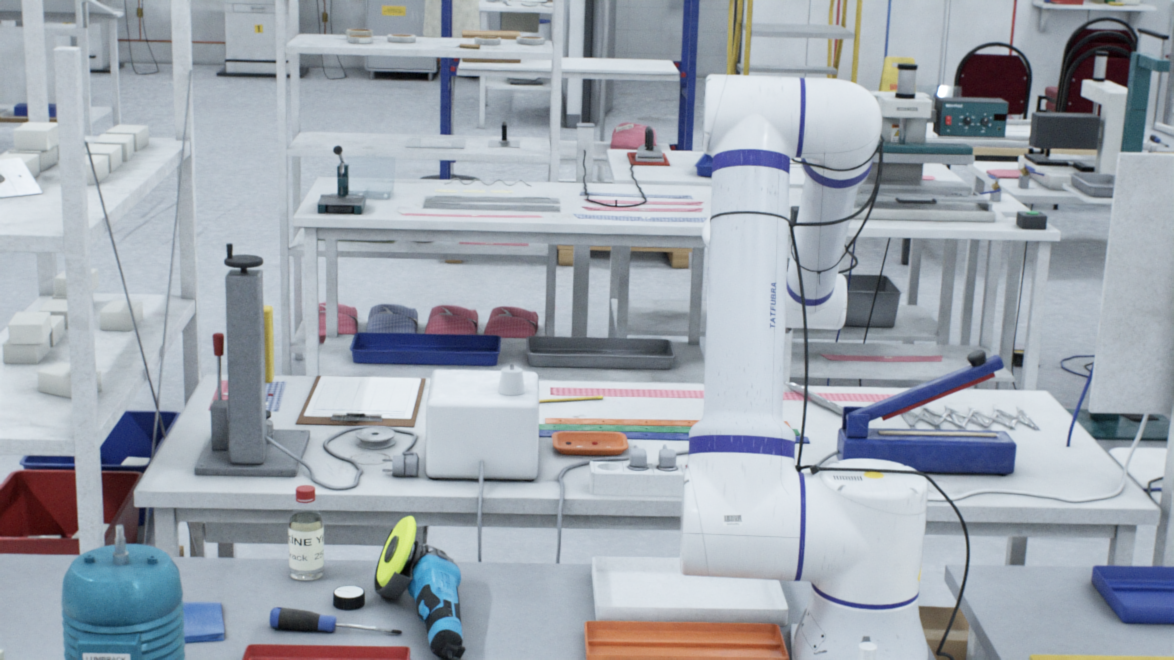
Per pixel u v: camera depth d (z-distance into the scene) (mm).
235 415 3101
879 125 2638
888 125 5991
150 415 3964
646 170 6485
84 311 2914
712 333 2592
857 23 9591
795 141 2620
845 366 6044
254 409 3098
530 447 3105
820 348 6255
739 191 2594
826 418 3535
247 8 14680
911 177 6043
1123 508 3091
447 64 8876
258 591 2815
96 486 3000
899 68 5855
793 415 3547
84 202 2874
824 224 2652
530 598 2820
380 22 14714
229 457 3163
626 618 2732
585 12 12408
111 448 3976
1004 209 5963
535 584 2874
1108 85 6548
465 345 6166
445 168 9022
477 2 10187
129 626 2353
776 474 2527
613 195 5992
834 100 2604
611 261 6970
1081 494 3153
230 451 3120
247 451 3120
